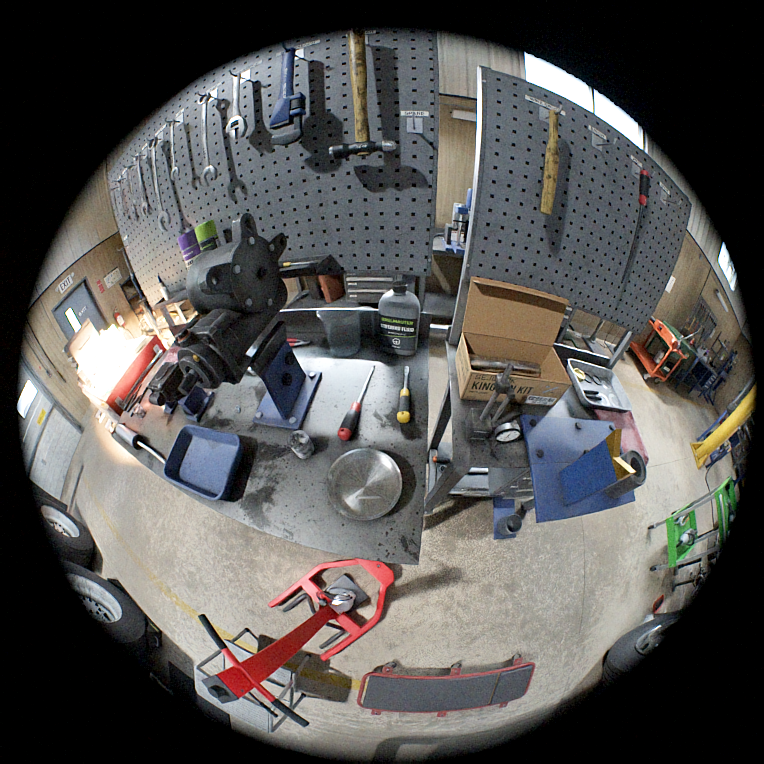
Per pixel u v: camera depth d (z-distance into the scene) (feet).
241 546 3.245
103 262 3.749
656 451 3.834
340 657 1.967
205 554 2.941
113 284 5.287
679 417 4.476
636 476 0.968
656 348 6.627
